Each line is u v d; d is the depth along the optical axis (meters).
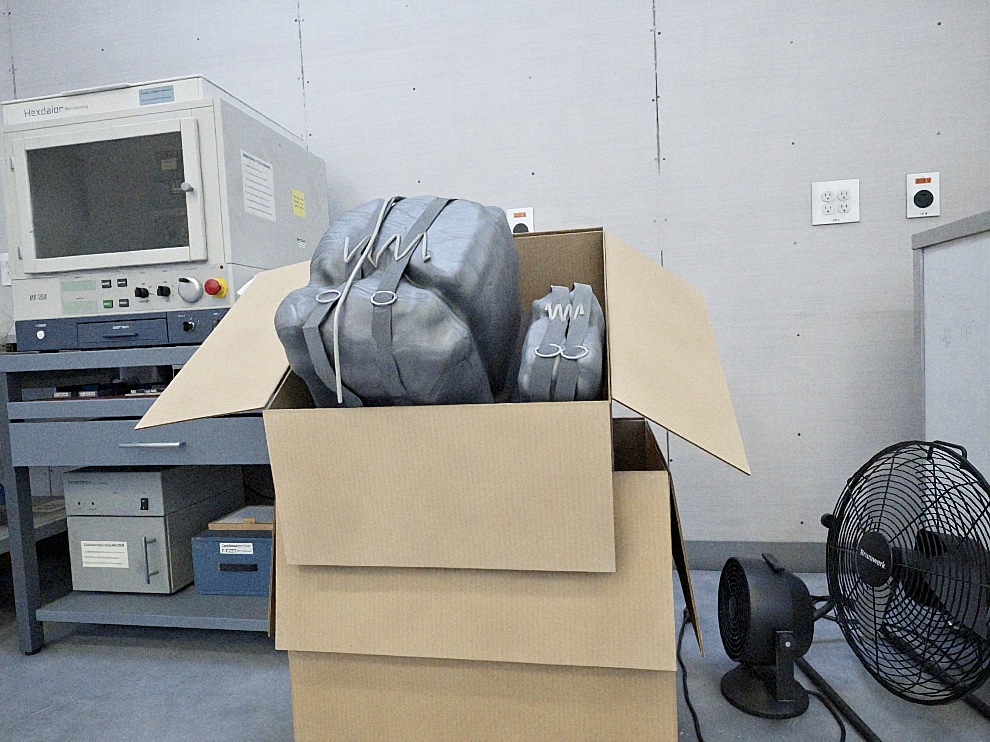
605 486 0.805
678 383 0.910
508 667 0.918
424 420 0.830
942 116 1.793
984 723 1.186
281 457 0.881
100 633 1.751
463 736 0.940
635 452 1.402
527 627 0.876
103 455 1.541
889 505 1.221
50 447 1.569
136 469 1.707
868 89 1.824
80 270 1.571
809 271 1.885
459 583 0.899
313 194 1.925
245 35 2.176
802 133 1.864
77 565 1.724
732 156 1.905
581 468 0.806
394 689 0.955
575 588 0.867
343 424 0.852
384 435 0.846
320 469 0.874
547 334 0.830
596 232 1.159
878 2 1.804
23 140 1.558
